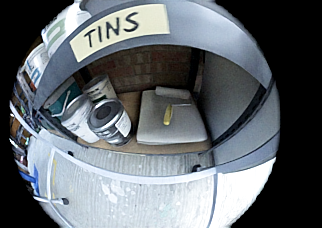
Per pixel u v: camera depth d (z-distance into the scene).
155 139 0.289
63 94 0.334
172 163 0.346
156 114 0.389
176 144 0.309
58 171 0.314
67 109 0.276
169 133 0.296
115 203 0.235
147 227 0.126
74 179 0.301
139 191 0.280
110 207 0.214
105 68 0.432
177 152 0.288
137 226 0.133
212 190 0.192
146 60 0.392
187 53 0.313
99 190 0.279
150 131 0.314
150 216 0.180
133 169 0.355
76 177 0.314
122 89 0.582
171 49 0.316
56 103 0.292
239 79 0.107
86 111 0.271
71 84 0.391
